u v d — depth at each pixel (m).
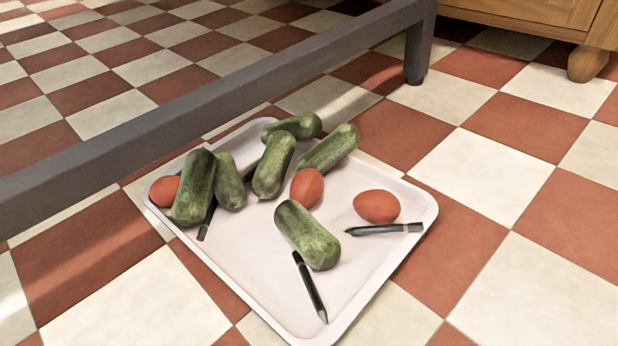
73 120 0.924
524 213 0.580
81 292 0.537
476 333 0.446
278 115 0.859
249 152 0.759
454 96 0.861
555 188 0.615
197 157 0.613
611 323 0.442
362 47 0.677
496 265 0.514
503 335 0.441
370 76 0.968
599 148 0.682
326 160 0.644
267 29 1.299
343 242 0.566
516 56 0.990
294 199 0.600
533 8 0.826
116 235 0.617
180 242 0.594
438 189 0.636
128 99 0.985
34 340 0.487
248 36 1.263
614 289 0.474
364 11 1.361
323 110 0.860
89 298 0.528
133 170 0.459
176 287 0.530
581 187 0.612
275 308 0.492
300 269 0.521
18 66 1.232
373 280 0.481
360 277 0.517
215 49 1.199
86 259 0.583
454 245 0.545
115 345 0.472
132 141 0.441
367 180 0.663
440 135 0.751
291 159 0.730
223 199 0.602
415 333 0.452
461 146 0.719
